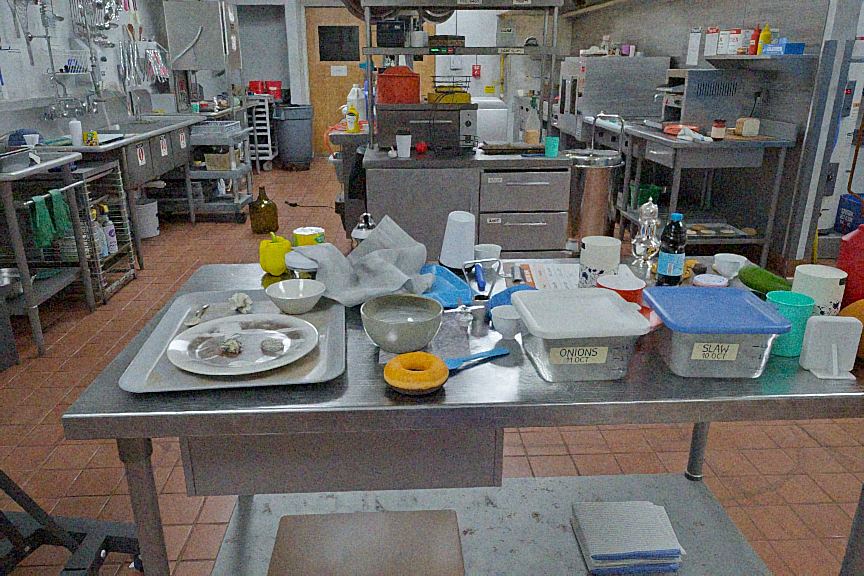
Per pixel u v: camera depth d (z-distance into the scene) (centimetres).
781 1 435.8
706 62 541.5
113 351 331.2
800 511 212.4
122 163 430.5
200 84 846.4
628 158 507.2
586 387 103.6
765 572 152.8
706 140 411.1
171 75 670.6
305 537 158.9
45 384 297.7
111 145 395.6
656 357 113.9
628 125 530.4
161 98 668.4
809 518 209.1
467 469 109.4
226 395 101.5
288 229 570.0
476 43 944.7
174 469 235.2
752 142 414.7
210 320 130.0
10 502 218.2
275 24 942.9
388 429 99.3
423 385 99.2
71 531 182.4
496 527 167.8
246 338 119.6
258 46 951.7
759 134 452.1
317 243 156.8
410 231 353.5
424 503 177.0
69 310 385.9
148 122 569.6
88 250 396.9
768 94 452.9
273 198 699.8
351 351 116.7
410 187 345.5
